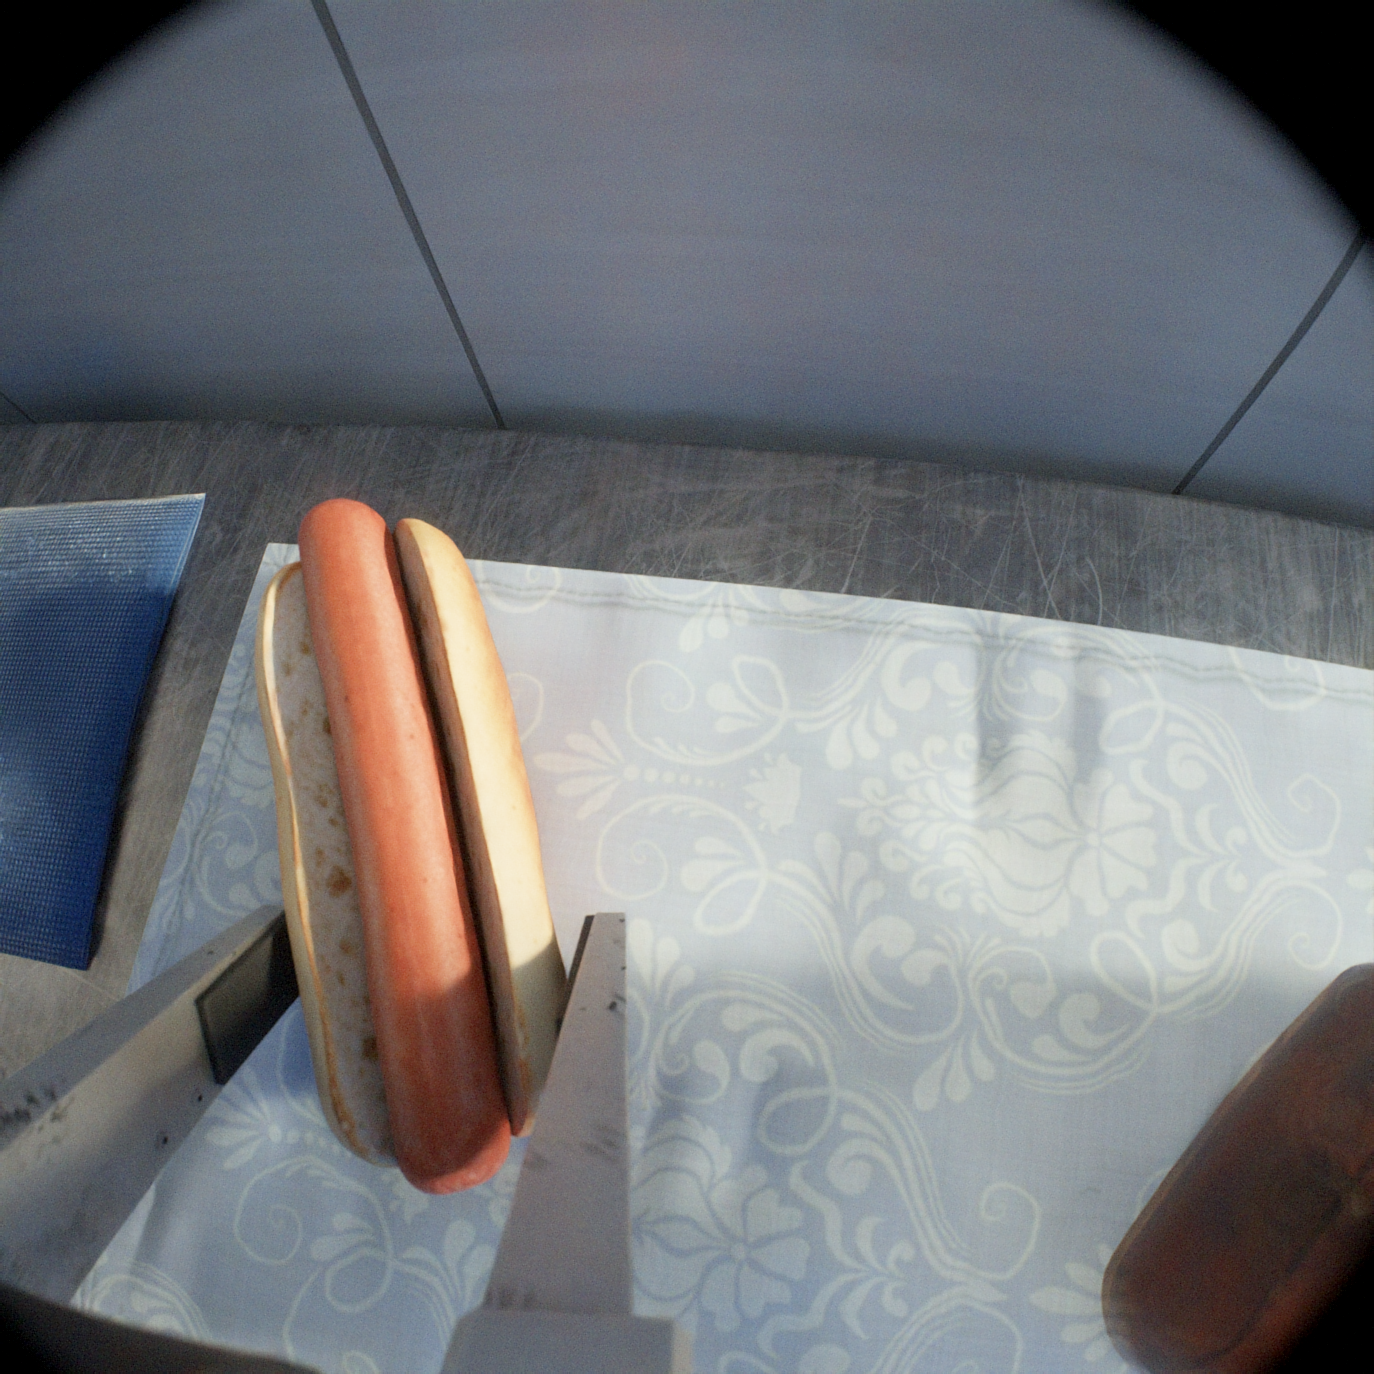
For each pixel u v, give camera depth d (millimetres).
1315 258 124
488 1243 141
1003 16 102
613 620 177
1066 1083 138
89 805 176
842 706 165
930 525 176
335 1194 147
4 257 180
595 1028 104
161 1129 103
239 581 194
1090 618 165
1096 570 168
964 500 177
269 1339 139
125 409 250
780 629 172
